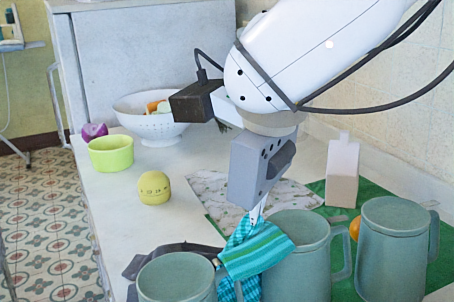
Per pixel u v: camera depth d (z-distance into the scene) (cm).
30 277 207.3
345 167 82.1
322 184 93.3
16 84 335.6
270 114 43.6
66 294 195.1
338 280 61.3
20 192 288.3
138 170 104.6
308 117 119.2
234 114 48.9
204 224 81.5
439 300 60.8
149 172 90.1
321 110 35.8
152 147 117.4
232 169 46.4
